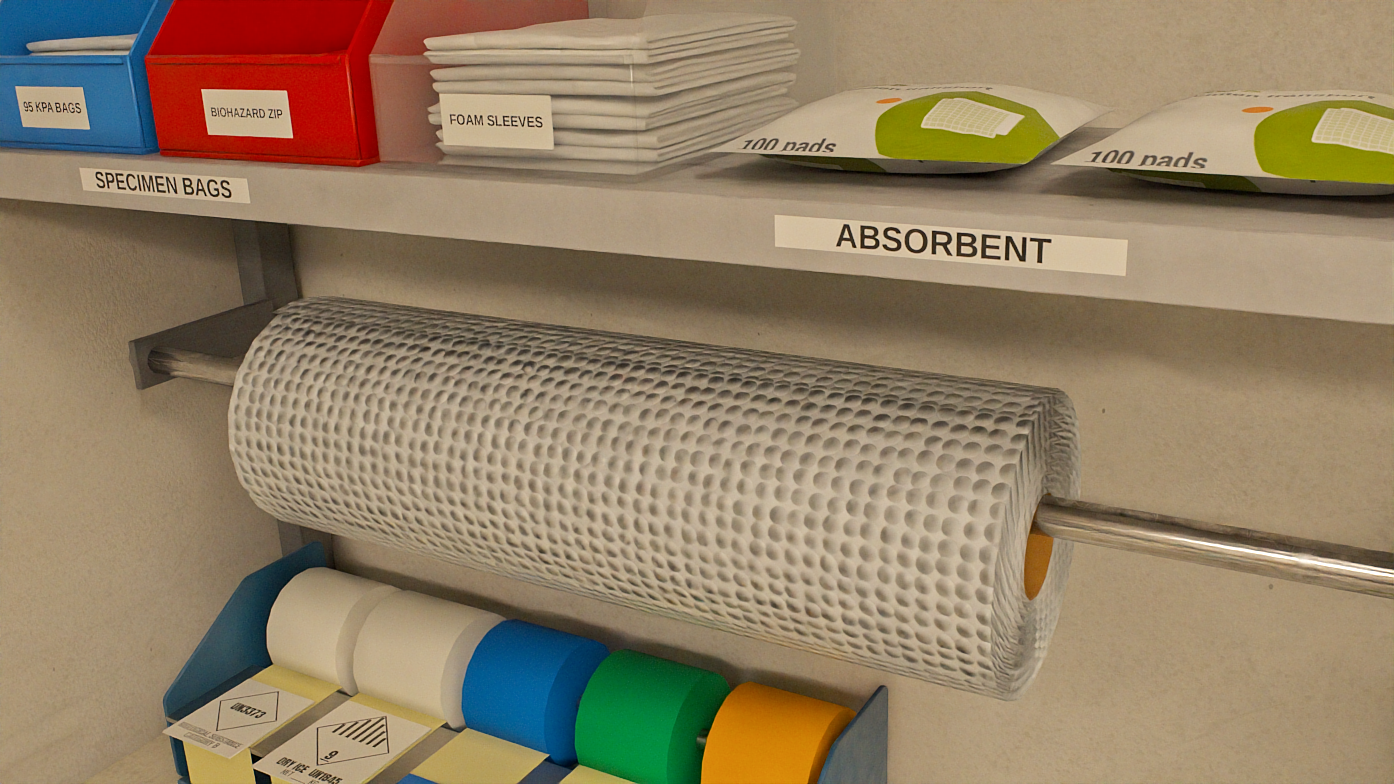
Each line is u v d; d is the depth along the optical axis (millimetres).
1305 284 467
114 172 786
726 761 903
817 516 680
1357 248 455
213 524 1227
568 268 1037
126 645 1159
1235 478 820
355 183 689
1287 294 472
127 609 1155
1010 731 958
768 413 716
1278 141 514
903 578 665
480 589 1198
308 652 1100
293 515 913
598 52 649
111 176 789
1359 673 816
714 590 726
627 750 943
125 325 1116
